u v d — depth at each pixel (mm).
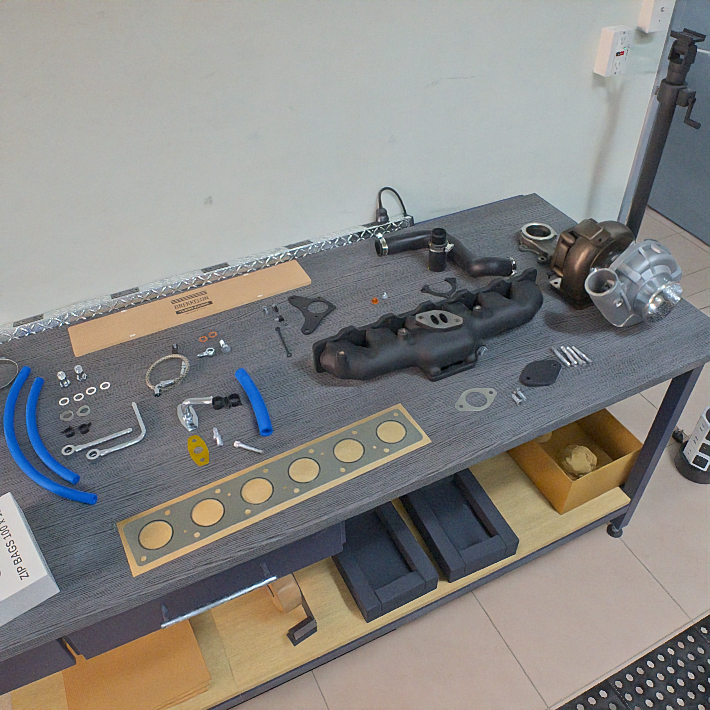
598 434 1894
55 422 1232
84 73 1217
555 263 1470
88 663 1448
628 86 1863
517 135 1793
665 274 1311
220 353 1370
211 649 1489
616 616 1730
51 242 1394
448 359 1282
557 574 1828
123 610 970
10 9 1098
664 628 1699
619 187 2124
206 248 1578
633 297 1318
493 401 1253
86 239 1426
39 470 1146
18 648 915
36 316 1462
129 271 1523
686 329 1401
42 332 1434
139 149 1356
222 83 1348
